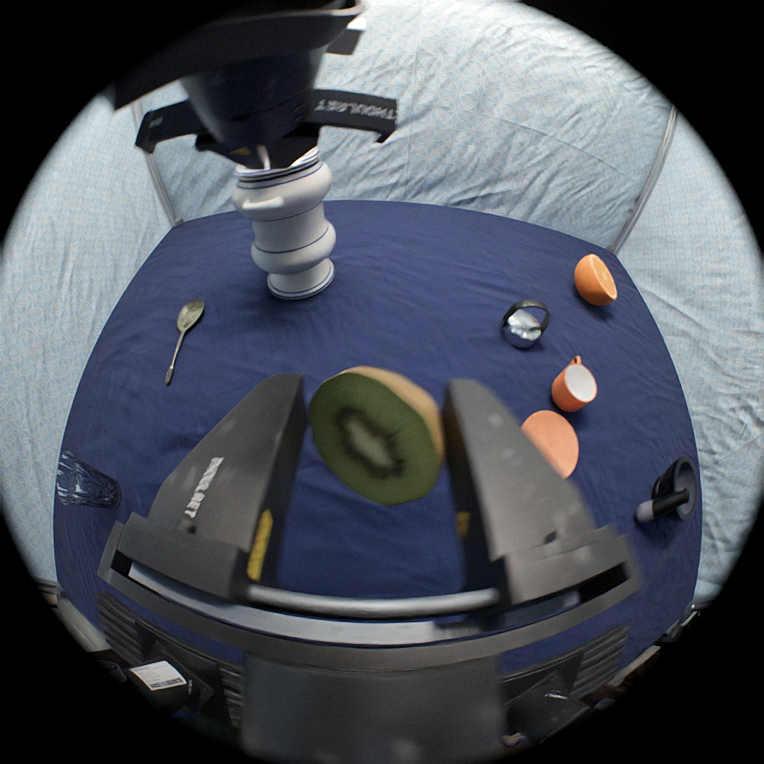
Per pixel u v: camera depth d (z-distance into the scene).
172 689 0.072
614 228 0.499
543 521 0.060
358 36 0.060
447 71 0.269
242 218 0.538
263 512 0.063
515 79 0.249
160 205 0.478
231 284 0.425
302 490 0.279
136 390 0.324
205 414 0.314
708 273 0.233
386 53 0.242
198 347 0.362
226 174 0.468
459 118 0.365
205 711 0.082
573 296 0.441
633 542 0.230
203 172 0.448
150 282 0.443
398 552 0.251
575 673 0.121
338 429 0.111
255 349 0.362
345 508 0.272
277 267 0.335
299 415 0.105
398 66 0.270
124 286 0.435
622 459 0.292
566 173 0.416
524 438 0.085
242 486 0.066
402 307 0.401
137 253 0.452
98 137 0.156
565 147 0.358
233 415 0.087
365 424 0.105
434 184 0.518
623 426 0.317
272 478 0.072
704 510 0.214
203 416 0.313
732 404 0.192
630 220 0.448
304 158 0.233
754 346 0.123
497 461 0.077
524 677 0.137
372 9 0.135
